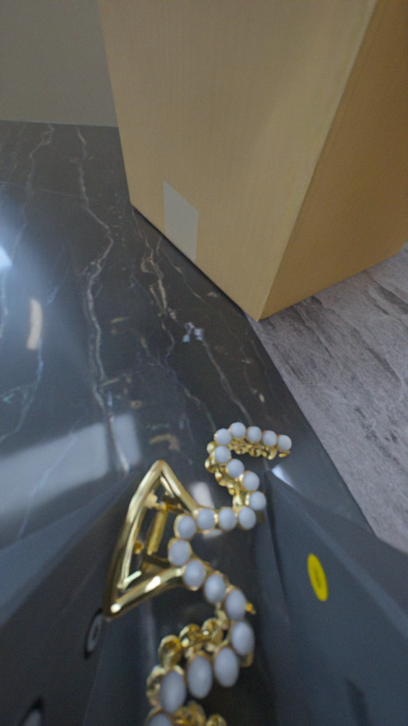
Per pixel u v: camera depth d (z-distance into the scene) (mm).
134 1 126
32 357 128
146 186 202
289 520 66
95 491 95
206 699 68
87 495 94
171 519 92
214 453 86
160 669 66
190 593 81
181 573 65
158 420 115
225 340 151
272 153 100
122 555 61
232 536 91
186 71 118
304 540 57
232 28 92
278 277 134
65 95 377
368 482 108
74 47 345
